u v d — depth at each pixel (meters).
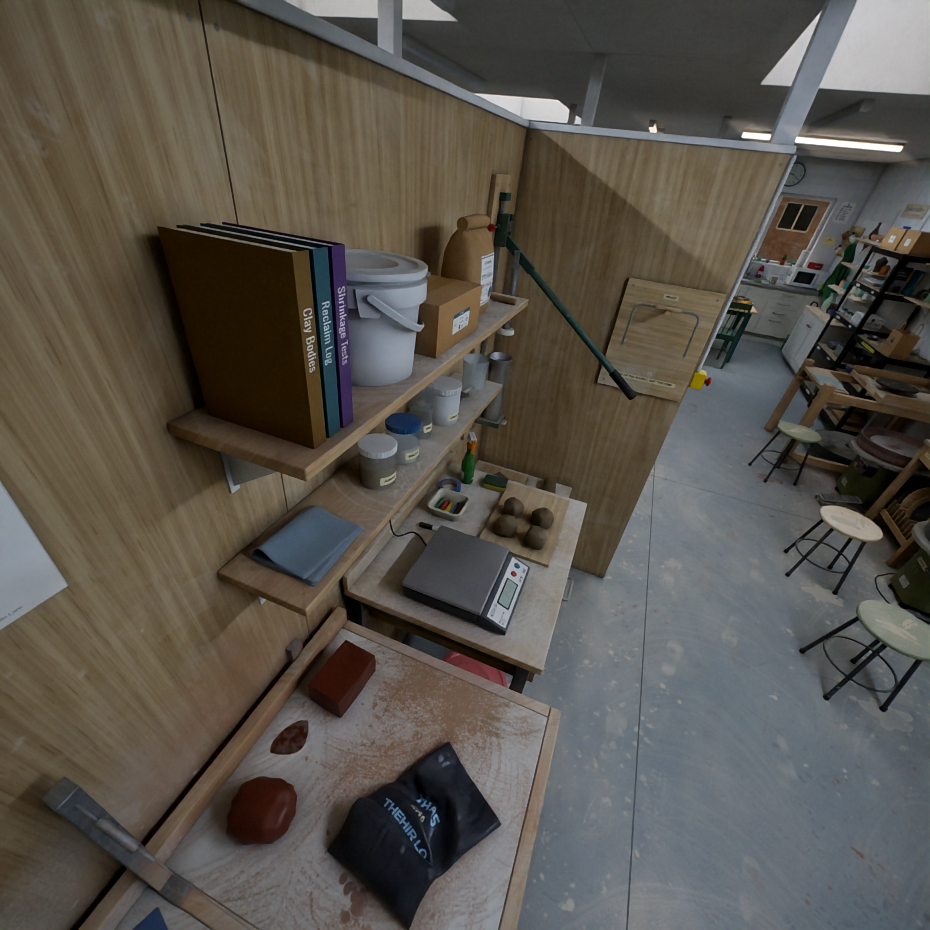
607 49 2.520
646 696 2.082
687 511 3.322
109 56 0.449
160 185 0.530
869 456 3.360
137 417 0.590
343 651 1.171
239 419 0.637
